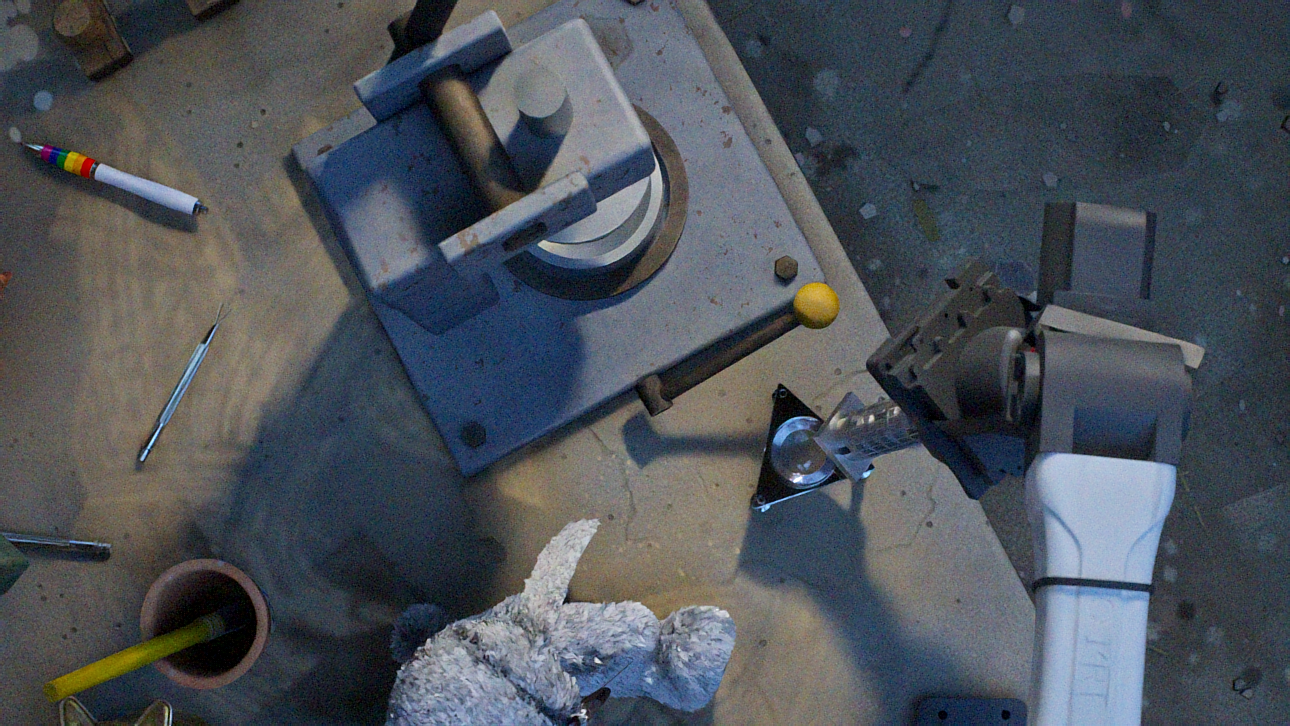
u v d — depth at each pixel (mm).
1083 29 2361
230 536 1532
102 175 1524
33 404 1538
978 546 1519
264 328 1534
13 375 1538
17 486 1537
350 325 1533
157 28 1539
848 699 1520
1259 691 2346
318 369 1533
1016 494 2356
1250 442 2350
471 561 1528
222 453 1534
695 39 1515
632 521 1526
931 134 2362
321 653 1530
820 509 1522
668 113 1513
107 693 1533
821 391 1524
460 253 1180
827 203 2366
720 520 1524
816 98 2368
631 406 1527
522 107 1168
